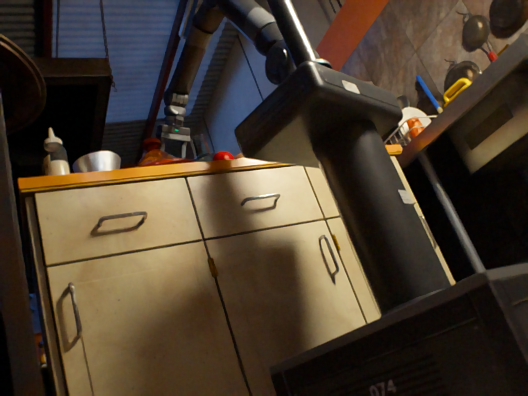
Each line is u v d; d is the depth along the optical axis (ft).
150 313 3.716
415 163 6.443
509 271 2.496
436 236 8.328
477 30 6.915
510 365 2.179
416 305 2.520
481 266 5.290
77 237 3.786
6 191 2.472
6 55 4.253
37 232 3.748
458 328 2.372
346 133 3.544
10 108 4.691
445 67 7.698
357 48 9.495
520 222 6.884
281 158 3.749
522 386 2.138
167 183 4.320
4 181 2.492
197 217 4.305
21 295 2.270
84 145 11.217
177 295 3.864
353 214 3.418
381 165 3.460
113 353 3.479
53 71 7.532
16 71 4.450
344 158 3.501
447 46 7.607
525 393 2.128
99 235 3.861
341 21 9.853
